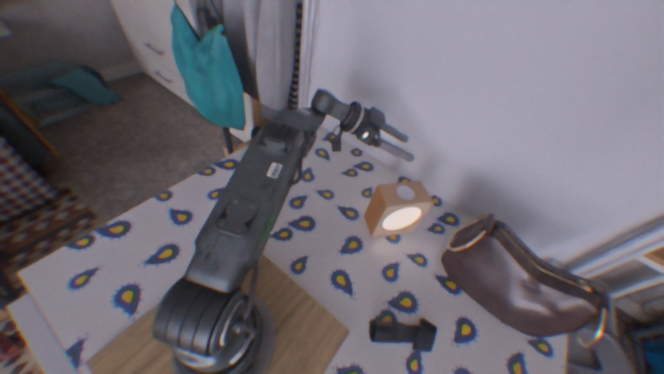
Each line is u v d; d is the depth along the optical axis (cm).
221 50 72.0
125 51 205.6
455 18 49.7
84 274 47.5
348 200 68.8
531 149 53.8
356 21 61.7
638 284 122.4
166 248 52.9
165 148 168.2
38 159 129.9
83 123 171.6
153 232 54.7
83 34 181.0
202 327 24.0
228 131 103.3
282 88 83.2
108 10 184.8
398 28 56.8
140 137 171.2
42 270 46.9
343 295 52.2
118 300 45.6
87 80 165.5
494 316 53.6
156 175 153.0
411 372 45.2
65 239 120.5
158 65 188.8
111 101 180.0
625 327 134.5
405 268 58.2
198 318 24.2
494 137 57.0
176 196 61.4
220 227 28.1
